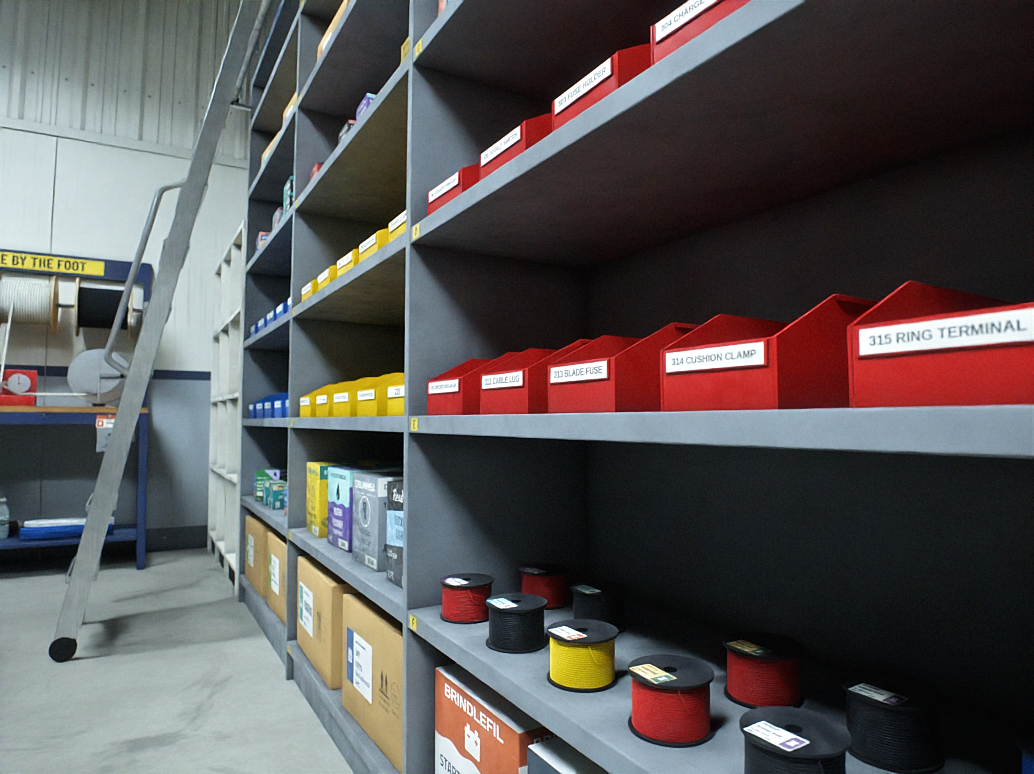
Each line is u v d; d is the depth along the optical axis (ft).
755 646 2.527
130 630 7.917
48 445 11.893
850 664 2.795
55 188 12.129
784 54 1.841
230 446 10.807
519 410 2.884
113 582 10.265
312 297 5.906
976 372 1.323
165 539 12.822
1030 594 2.231
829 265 2.944
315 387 6.735
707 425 1.845
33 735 5.195
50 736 5.188
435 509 3.864
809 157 2.574
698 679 2.210
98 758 4.866
